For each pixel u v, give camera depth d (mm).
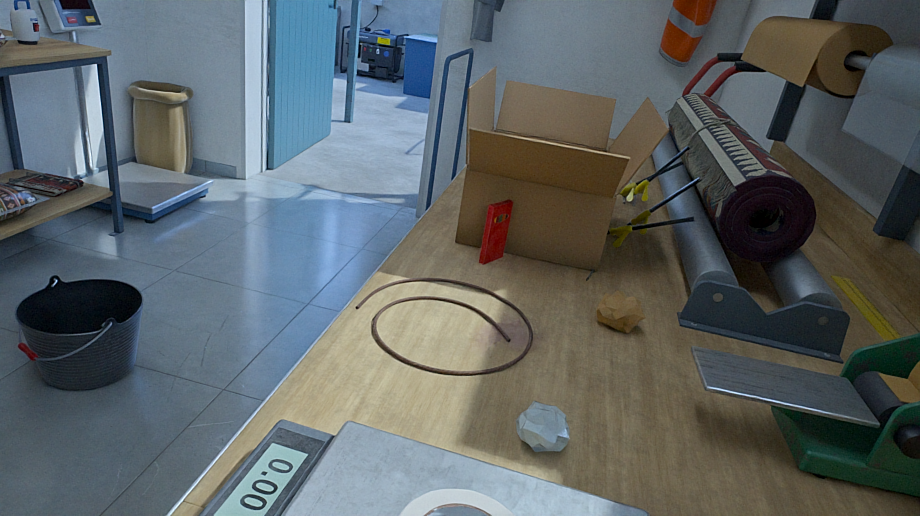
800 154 1687
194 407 1816
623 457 601
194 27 3319
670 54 2741
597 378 719
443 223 1096
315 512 430
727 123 1307
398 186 3901
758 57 1507
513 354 741
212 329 2191
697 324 871
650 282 990
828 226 1362
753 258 967
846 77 1124
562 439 582
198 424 1756
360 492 452
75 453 1598
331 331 730
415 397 640
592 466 584
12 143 2704
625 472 582
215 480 506
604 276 986
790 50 1282
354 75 5072
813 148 1606
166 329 2152
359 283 2657
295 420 583
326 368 664
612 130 3028
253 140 3601
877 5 1421
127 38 3271
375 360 690
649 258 1083
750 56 1585
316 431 526
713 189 1013
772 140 1953
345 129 5010
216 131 3536
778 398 604
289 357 2105
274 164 3830
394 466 480
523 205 974
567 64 2957
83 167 3174
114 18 3153
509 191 970
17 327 2043
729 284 850
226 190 3423
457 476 480
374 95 6461
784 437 654
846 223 1281
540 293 899
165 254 2648
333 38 4431
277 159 3861
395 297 827
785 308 840
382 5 7468
